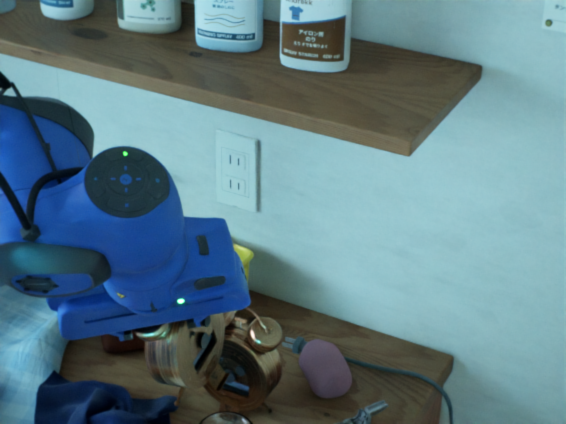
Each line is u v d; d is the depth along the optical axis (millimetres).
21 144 984
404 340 1610
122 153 946
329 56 1313
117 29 1436
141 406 1474
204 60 1355
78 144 1011
